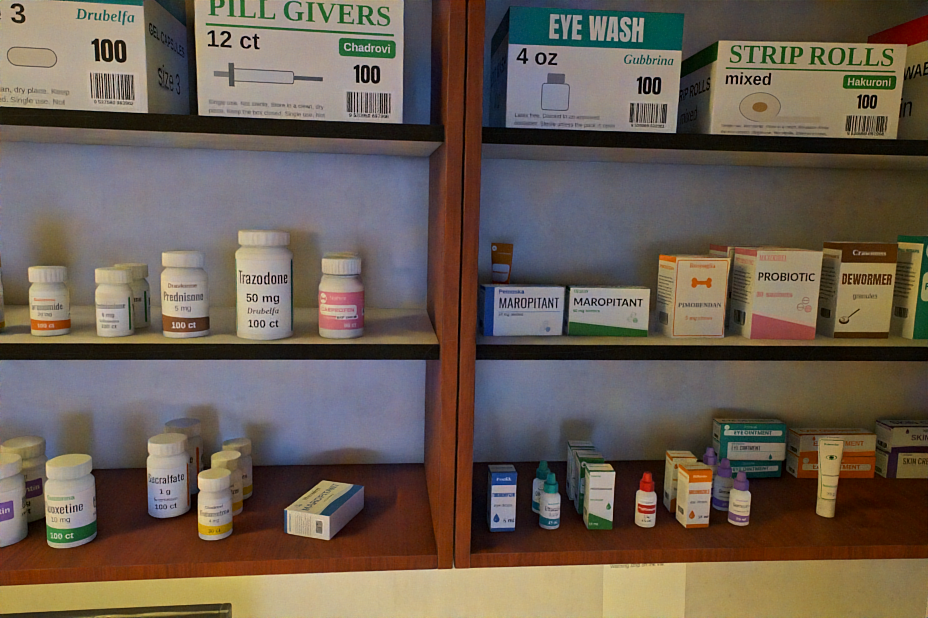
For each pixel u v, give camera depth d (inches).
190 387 42.43
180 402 42.50
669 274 35.57
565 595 47.44
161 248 41.16
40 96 30.59
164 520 35.98
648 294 35.30
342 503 35.49
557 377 44.71
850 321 36.52
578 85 32.87
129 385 42.05
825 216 45.05
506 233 43.10
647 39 32.83
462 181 31.41
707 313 35.49
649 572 47.80
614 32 32.67
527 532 35.53
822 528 37.01
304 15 31.21
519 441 45.04
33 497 35.49
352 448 43.98
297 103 31.68
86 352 30.92
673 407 45.79
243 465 38.29
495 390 44.41
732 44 33.59
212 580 44.79
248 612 45.32
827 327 36.99
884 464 44.31
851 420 47.19
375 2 31.48
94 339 31.74
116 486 40.02
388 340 33.09
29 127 30.16
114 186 40.43
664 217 43.98
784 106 34.07
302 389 43.14
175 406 42.50
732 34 42.85
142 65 30.82
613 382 45.14
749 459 43.33
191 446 38.69
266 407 43.07
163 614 37.81
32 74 30.44
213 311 40.11
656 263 44.34
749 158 37.25
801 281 35.52
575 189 43.17
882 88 34.12
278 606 45.48
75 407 41.91
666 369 45.38
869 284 36.34
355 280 33.23
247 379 42.71
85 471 33.25
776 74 33.85
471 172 30.75
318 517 34.19
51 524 32.90
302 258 42.06
